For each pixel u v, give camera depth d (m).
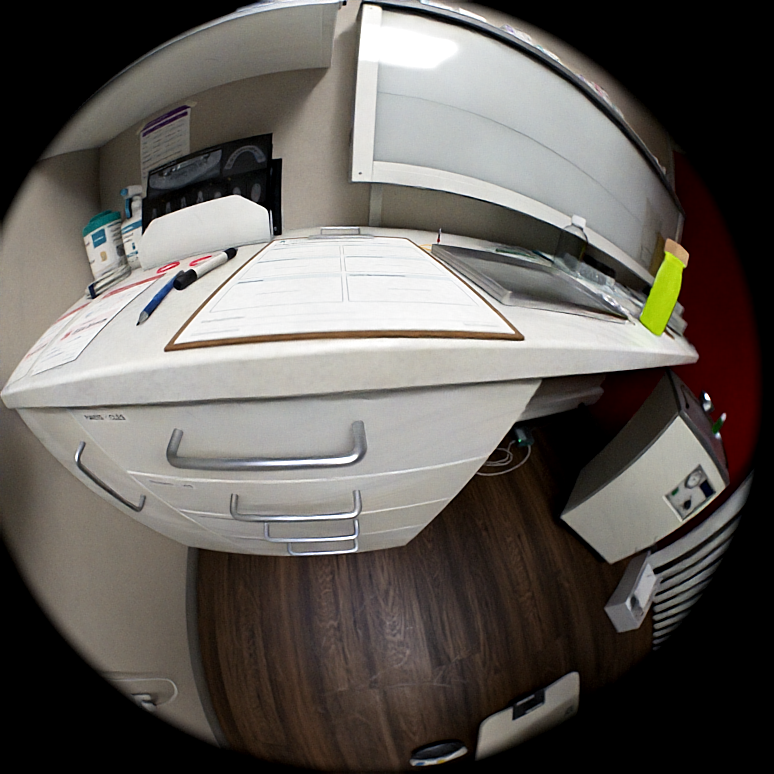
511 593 0.603
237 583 0.625
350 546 0.597
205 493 0.267
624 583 0.397
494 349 0.138
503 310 0.172
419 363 0.138
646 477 0.394
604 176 0.258
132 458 0.199
